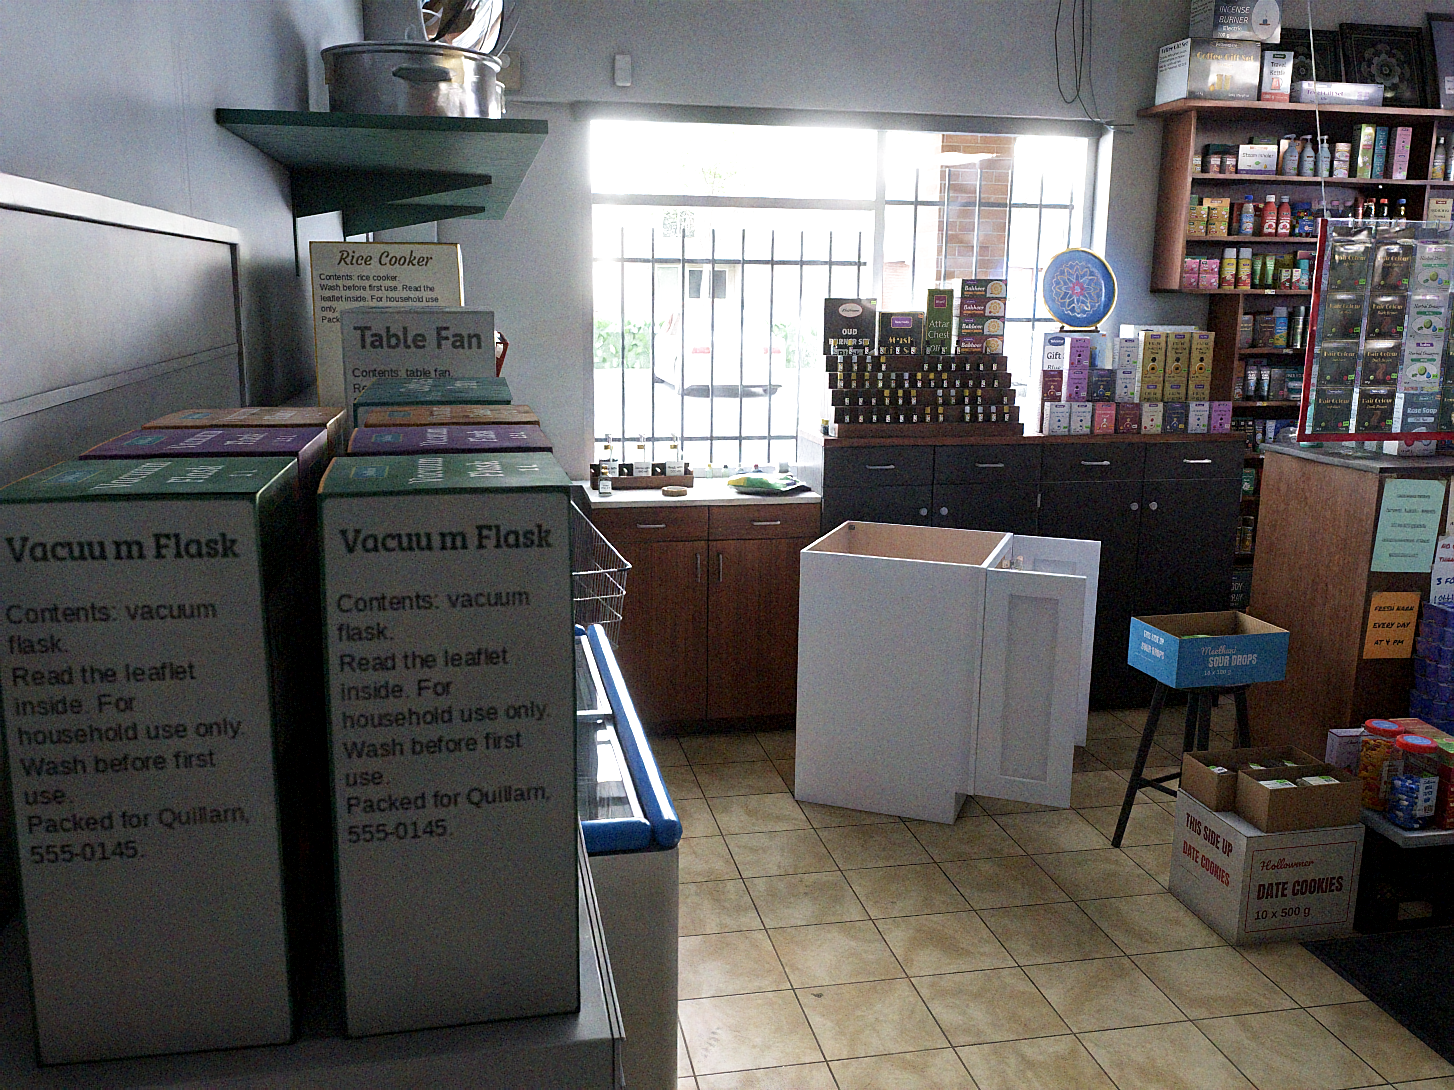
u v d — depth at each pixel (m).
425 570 0.632
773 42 4.773
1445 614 3.568
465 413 0.984
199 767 0.630
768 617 4.832
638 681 4.783
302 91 2.638
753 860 3.855
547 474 0.673
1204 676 3.655
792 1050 2.898
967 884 3.714
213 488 0.616
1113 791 4.415
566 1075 0.679
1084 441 4.937
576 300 4.946
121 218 1.113
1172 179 5.083
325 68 3.097
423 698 0.645
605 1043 0.679
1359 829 3.387
